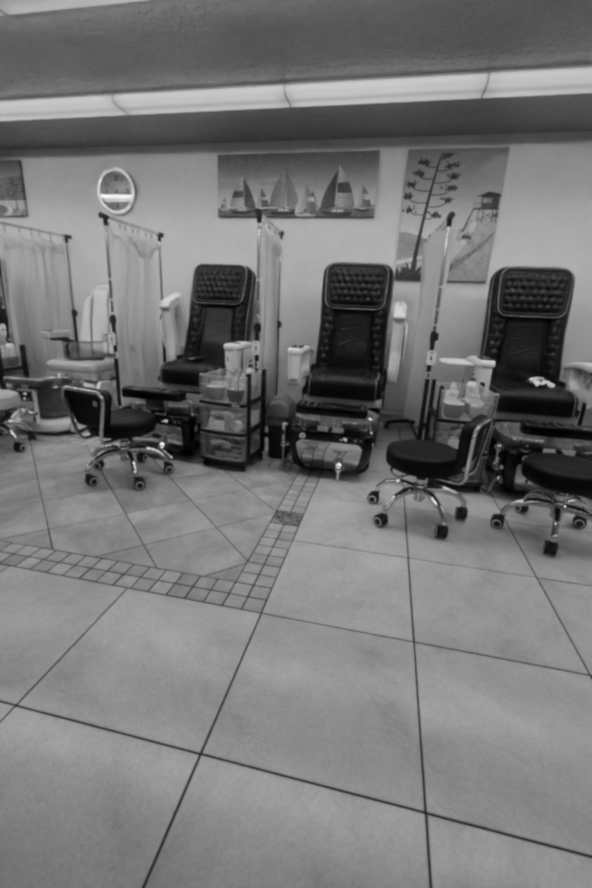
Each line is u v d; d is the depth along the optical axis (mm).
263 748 1087
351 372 3377
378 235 3766
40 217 4390
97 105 3063
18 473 2694
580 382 3144
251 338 4273
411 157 3518
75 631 1441
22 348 3780
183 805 956
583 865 882
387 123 3283
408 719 1182
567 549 2093
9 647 1363
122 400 3664
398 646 1438
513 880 854
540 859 889
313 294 4026
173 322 3710
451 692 1273
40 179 4277
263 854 877
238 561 1874
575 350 3690
